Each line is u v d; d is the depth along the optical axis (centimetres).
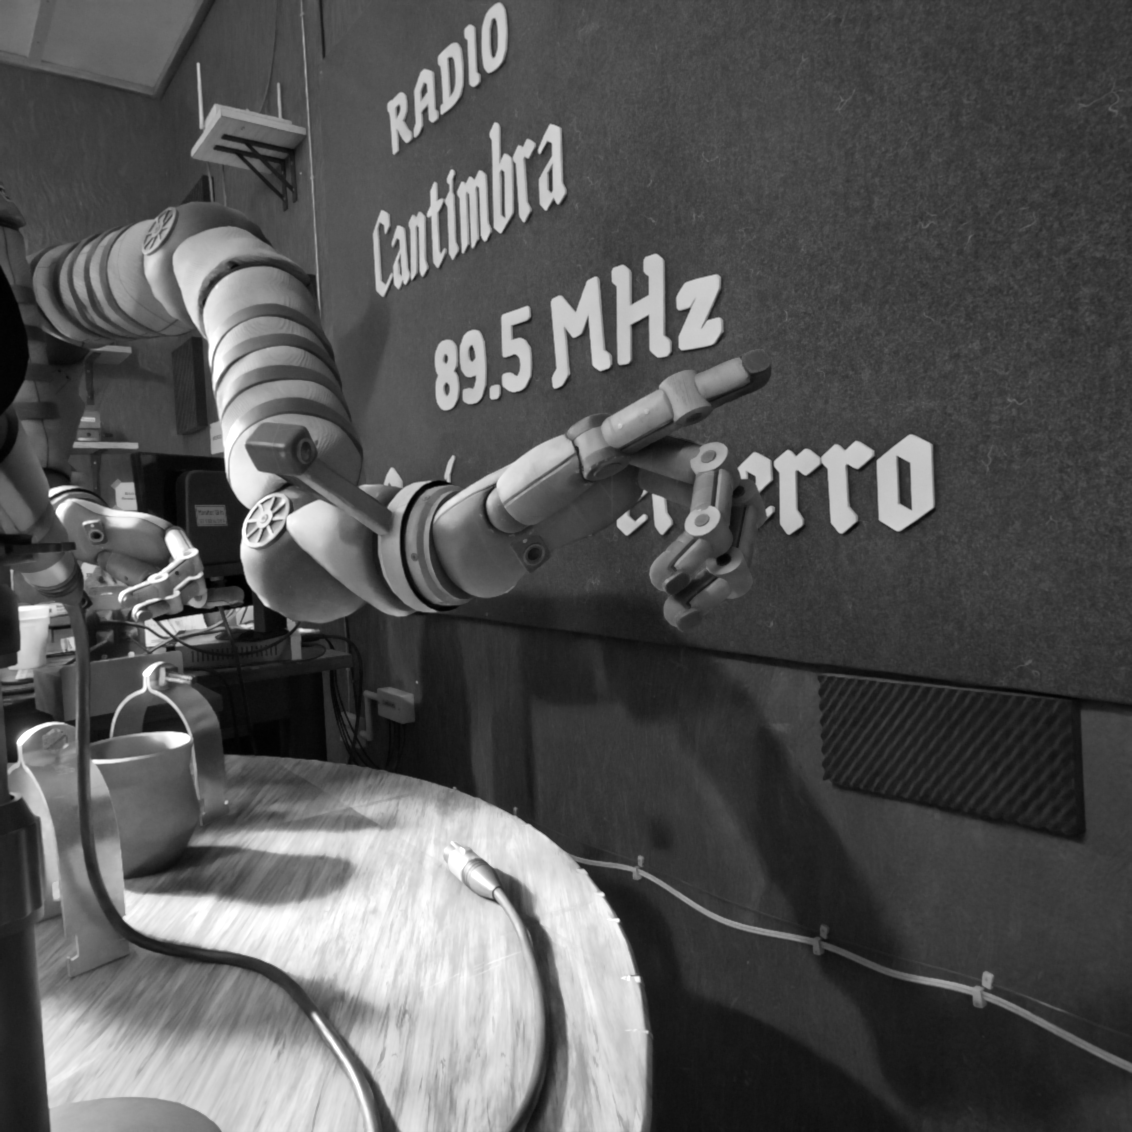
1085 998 78.3
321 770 84.9
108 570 74.2
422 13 156.6
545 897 54.3
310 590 45.1
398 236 168.6
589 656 133.8
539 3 128.8
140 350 315.8
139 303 74.8
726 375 34.1
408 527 41.1
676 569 32.2
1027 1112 83.3
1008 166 76.4
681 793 119.2
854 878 97.4
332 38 194.3
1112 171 69.9
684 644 113.5
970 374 80.4
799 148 93.8
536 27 129.7
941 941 89.3
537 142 131.5
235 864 61.8
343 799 75.6
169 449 322.4
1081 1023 78.7
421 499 41.8
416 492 43.0
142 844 59.0
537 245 133.2
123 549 74.1
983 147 78.0
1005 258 77.1
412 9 159.4
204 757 70.5
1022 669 78.4
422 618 178.1
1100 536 72.4
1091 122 70.9
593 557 127.4
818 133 91.7
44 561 33.3
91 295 77.9
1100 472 72.1
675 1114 124.8
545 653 143.3
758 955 109.8
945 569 83.6
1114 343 70.6
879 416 88.2
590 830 136.6
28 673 152.2
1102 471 72.0
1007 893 83.4
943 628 84.2
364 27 175.6
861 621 91.5
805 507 96.3
